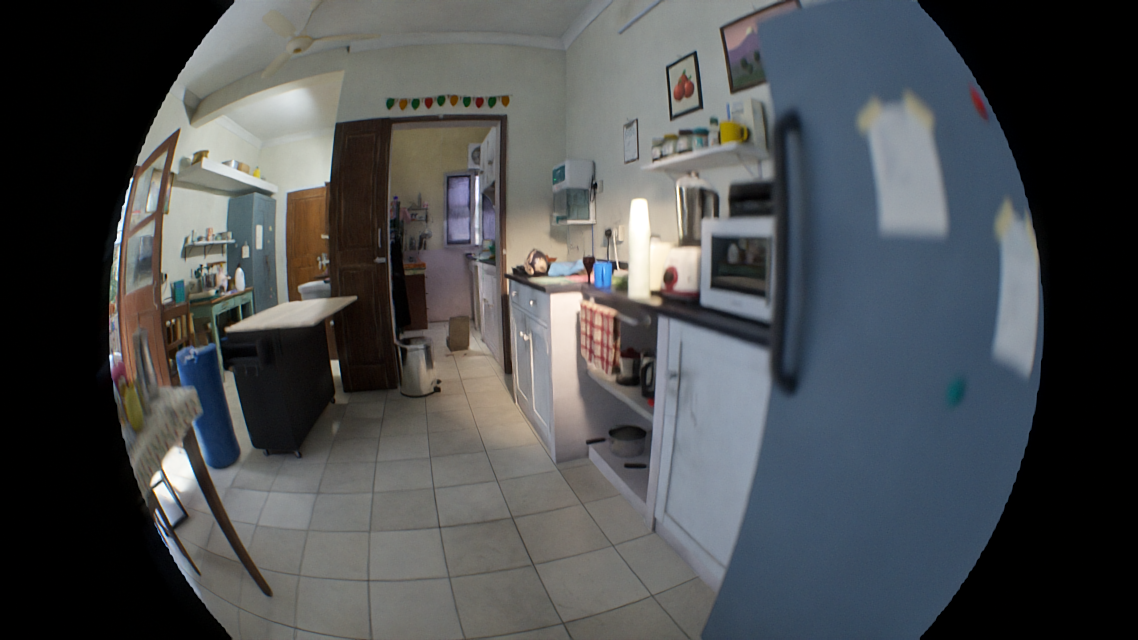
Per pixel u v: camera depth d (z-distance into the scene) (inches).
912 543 10.28
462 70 106.26
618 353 57.32
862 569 13.06
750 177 54.02
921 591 7.80
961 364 9.53
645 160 81.25
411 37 95.21
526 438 86.16
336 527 48.85
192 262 94.73
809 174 17.13
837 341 16.78
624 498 63.63
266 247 155.56
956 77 5.32
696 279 48.81
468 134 201.90
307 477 60.91
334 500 55.94
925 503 10.32
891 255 13.19
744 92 50.86
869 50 10.53
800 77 15.71
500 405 104.45
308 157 169.58
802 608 16.49
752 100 46.34
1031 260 3.88
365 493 60.09
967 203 8.24
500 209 121.04
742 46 47.59
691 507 45.25
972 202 7.90
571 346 72.36
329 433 80.74
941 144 8.76
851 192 14.81
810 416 18.53
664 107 71.63
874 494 13.72
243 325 60.07
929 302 11.34
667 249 58.30
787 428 20.16
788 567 18.66
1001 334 6.95
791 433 19.84
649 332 77.71
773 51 16.80
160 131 36.16
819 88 14.78
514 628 35.39
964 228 8.77
